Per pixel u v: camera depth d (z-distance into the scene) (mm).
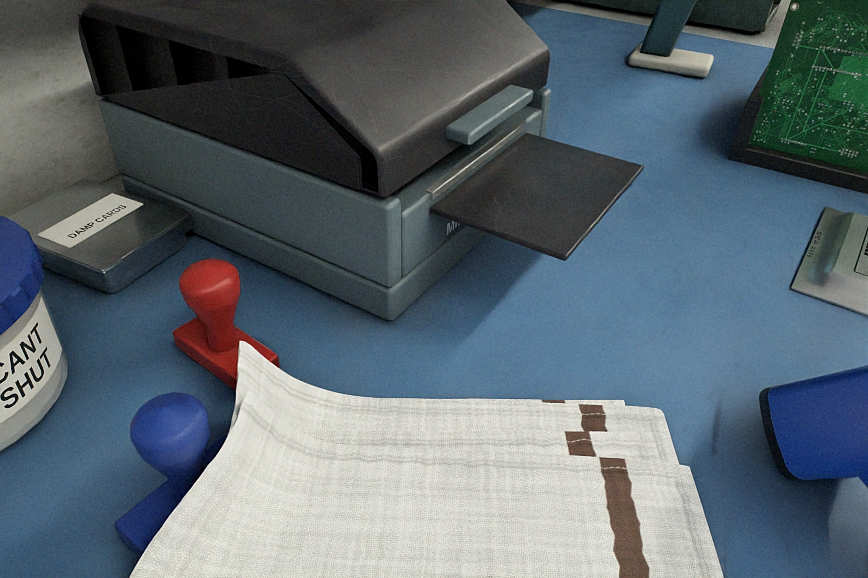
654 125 634
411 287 395
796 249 472
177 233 439
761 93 553
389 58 365
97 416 336
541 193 394
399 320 401
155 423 250
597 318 407
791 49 526
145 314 399
